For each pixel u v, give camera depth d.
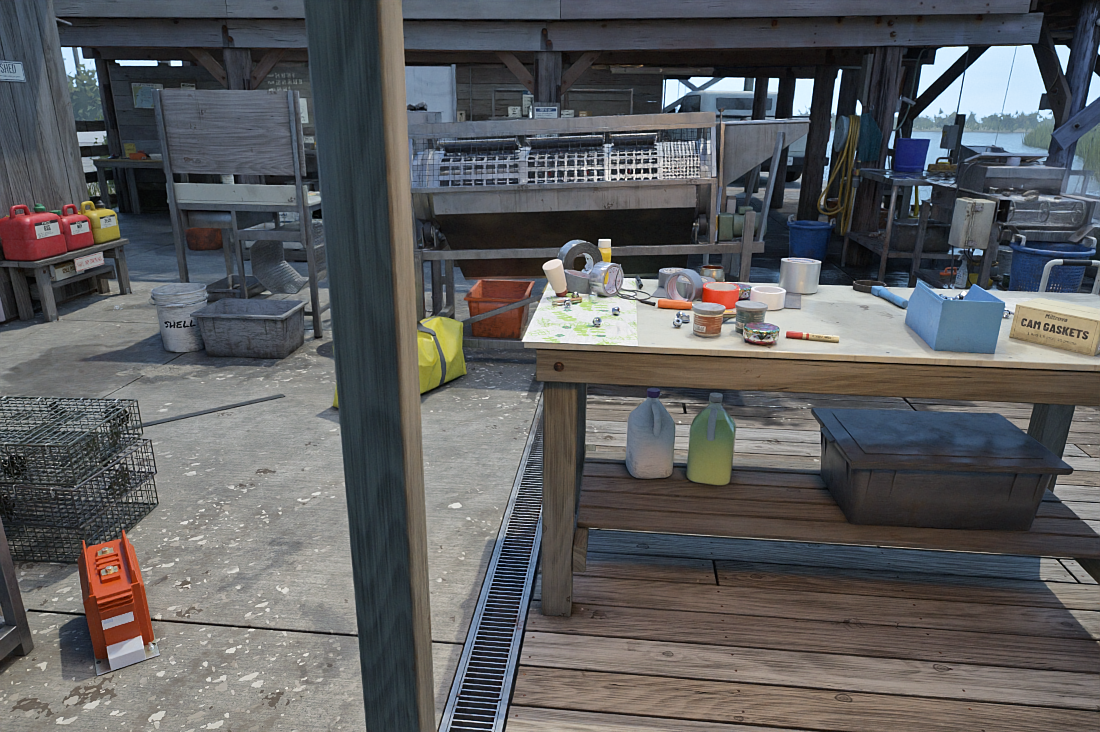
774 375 1.892
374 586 1.063
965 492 2.178
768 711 1.896
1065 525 2.255
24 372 4.216
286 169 4.566
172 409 3.729
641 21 6.926
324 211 0.895
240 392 3.960
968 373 1.841
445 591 2.351
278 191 4.615
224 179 4.653
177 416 3.630
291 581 2.391
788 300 2.355
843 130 7.044
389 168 0.875
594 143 4.266
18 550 2.536
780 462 2.638
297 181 4.559
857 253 7.408
